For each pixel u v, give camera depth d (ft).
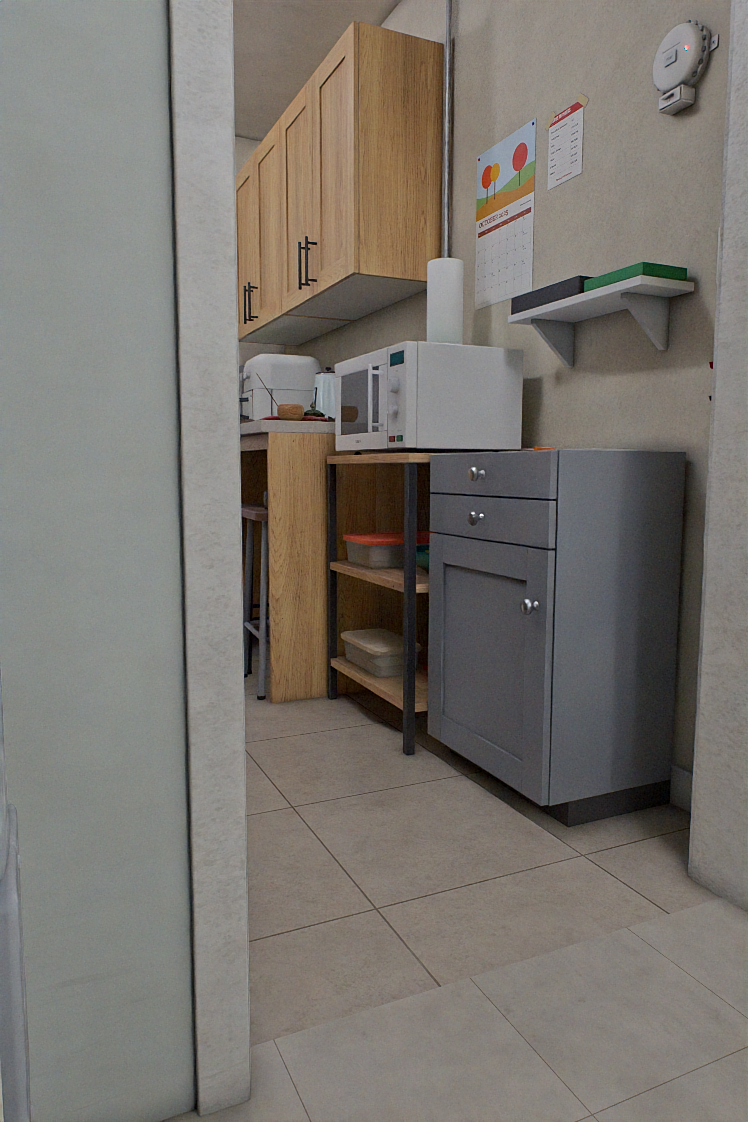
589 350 6.486
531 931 4.207
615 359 6.213
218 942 2.955
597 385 6.417
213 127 2.646
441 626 6.476
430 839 5.252
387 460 6.872
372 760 6.678
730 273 4.301
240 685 2.888
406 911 4.394
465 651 6.194
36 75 2.449
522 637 5.479
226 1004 2.995
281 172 10.160
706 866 4.641
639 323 5.633
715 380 4.444
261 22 9.644
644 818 5.577
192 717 2.824
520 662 5.515
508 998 3.673
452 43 8.209
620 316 6.141
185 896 2.929
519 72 7.183
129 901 2.841
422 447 6.641
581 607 5.287
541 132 6.931
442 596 6.446
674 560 5.604
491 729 5.898
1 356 2.487
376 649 7.526
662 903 4.482
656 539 5.510
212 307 2.706
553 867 4.886
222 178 2.676
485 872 4.823
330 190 8.746
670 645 5.672
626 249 6.049
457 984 3.772
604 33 6.162
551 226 6.863
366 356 7.217
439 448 6.718
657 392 5.825
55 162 2.496
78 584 2.656
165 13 2.589
